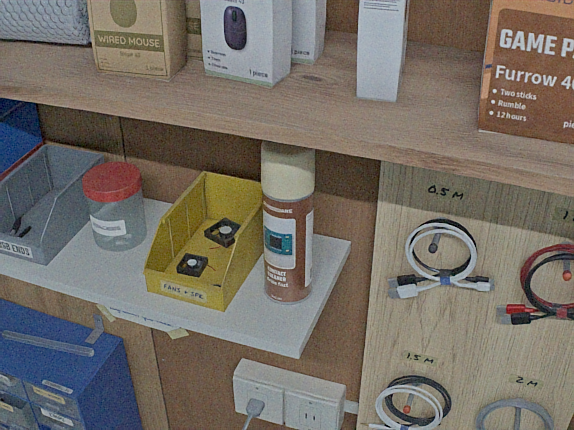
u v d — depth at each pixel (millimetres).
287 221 744
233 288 812
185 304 809
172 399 1249
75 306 1203
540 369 885
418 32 735
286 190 722
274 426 1187
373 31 576
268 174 721
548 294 820
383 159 556
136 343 1196
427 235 837
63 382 1101
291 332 772
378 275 895
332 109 598
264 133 582
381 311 926
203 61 688
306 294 813
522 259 807
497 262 822
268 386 1066
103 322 1198
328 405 1038
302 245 768
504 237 800
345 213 895
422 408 999
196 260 864
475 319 879
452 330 901
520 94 539
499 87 541
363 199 874
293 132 572
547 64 519
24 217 952
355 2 741
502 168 523
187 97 619
